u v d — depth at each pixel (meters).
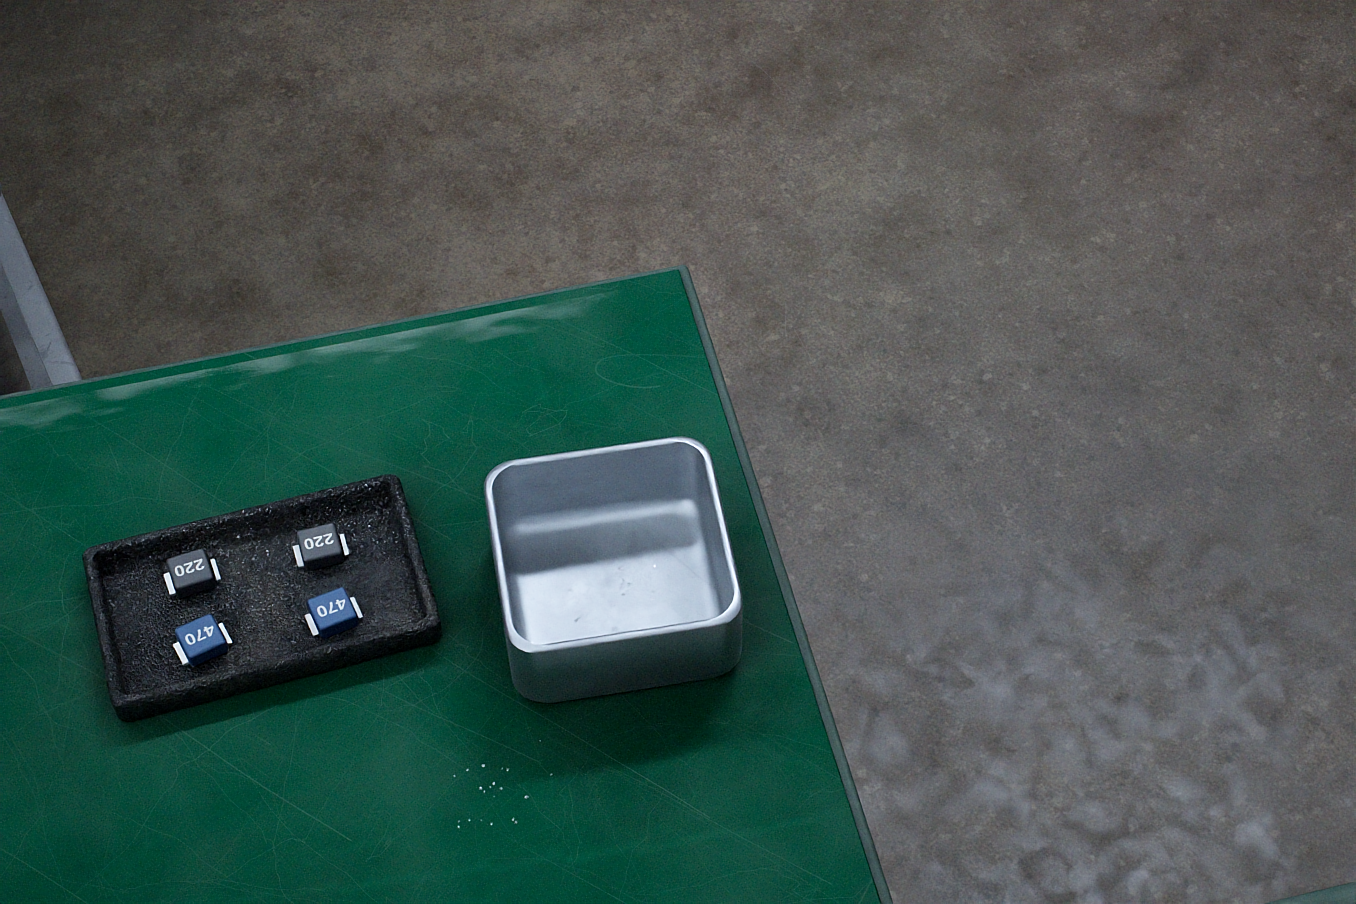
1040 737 1.583
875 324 1.778
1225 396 1.742
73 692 0.730
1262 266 1.811
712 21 1.955
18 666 0.736
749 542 0.762
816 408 1.735
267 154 1.872
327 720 0.725
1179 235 1.828
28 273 1.609
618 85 1.914
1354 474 1.703
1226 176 1.862
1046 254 1.817
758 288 1.797
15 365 1.391
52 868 0.697
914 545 1.668
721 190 1.852
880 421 1.728
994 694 1.602
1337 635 1.628
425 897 0.693
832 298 1.792
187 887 0.694
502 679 0.734
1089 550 1.666
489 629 0.744
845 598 1.644
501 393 0.795
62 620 0.745
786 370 1.754
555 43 1.940
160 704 0.720
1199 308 1.788
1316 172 1.864
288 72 1.921
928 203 1.845
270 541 0.757
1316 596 1.646
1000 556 1.663
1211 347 1.767
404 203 1.844
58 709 0.727
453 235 1.826
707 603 0.745
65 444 0.783
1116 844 1.540
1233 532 1.675
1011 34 1.948
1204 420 1.730
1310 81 1.919
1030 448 1.715
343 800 0.710
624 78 1.919
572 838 0.703
